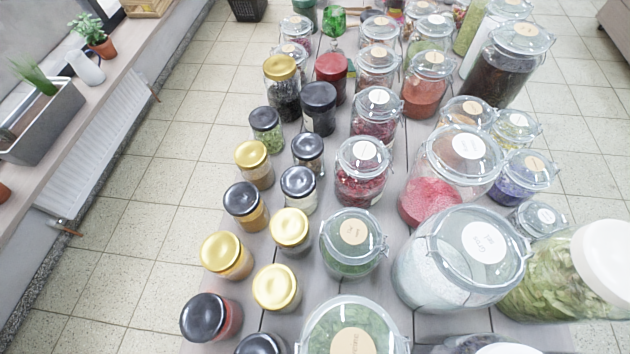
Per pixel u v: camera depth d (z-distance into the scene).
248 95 1.922
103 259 1.354
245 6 2.498
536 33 0.555
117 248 1.381
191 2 2.271
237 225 0.617
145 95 1.735
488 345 0.299
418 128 0.739
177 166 1.631
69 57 1.280
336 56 0.722
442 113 0.542
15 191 1.057
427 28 0.713
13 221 0.996
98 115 1.419
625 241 0.332
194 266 1.319
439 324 0.498
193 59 2.167
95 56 1.501
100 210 1.499
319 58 0.720
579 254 0.333
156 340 1.160
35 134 1.097
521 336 0.482
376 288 0.536
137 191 1.553
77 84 1.381
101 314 1.222
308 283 0.546
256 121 0.625
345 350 0.286
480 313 0.504
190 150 1.690
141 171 1.624
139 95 1.687
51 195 1.218
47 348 1.157
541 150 1.580
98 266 1.337
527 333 0.484
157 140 1.744
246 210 0.510
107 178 1.609
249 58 2.140
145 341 1.160
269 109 0.643
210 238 0.485
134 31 1.613
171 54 2.090
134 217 1.468
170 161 1.653
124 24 1.661
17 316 1.190
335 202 0.636
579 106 1.744
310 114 0.663
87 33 1.348
